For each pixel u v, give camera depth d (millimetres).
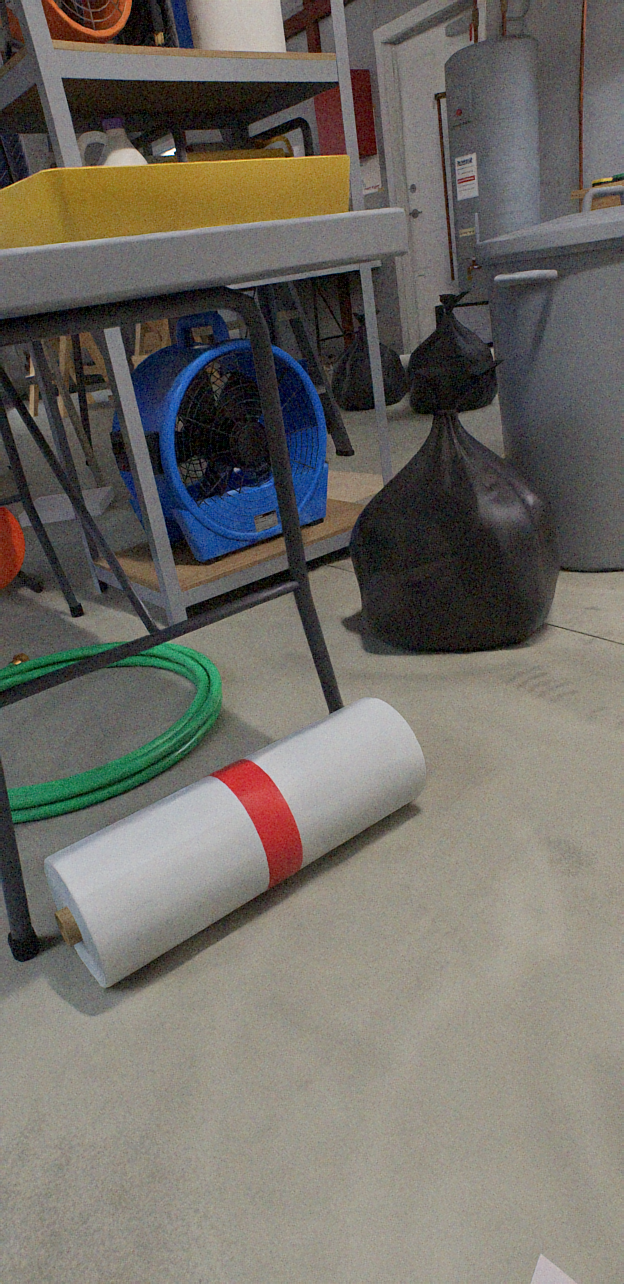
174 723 1396
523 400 1783
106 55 1533
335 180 837
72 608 2067
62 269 644
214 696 1465
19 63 1528
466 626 1536
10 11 1669
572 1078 748
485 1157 694
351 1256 640
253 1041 833
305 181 814
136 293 687
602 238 1526
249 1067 806
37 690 915
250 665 1665
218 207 761
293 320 3356
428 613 1548
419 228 5992
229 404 2168
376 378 2098
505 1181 674
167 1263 656
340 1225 661
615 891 952
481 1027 810
